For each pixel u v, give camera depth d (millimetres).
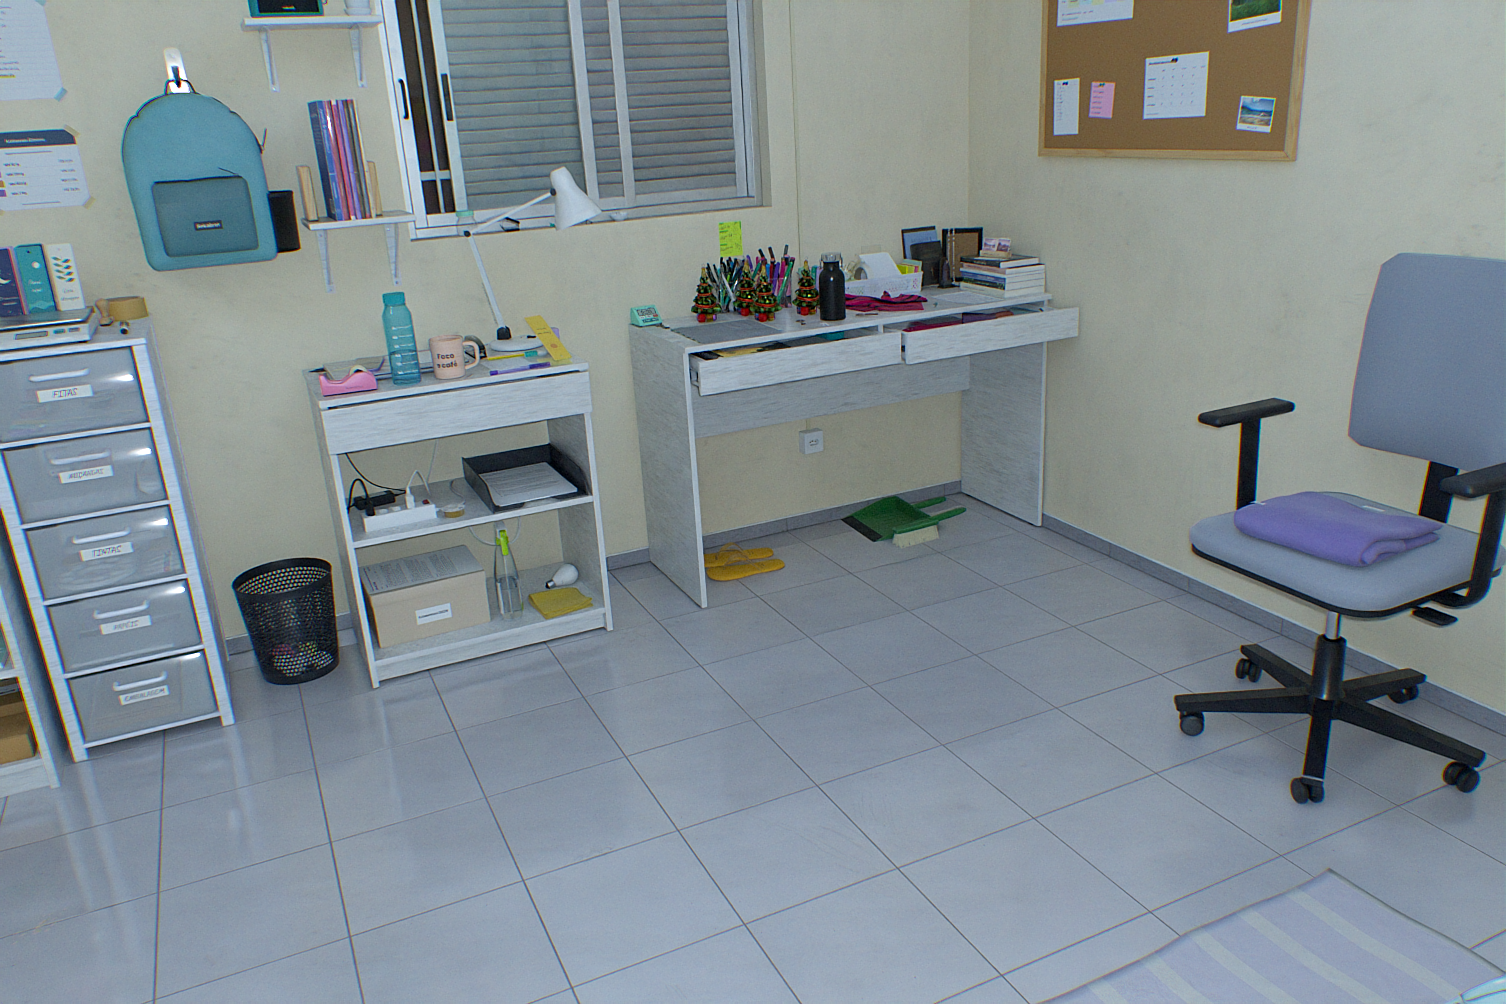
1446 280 2279
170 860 2261
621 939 1972
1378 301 2409
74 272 2646
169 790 2504
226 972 1949
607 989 1861
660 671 2905
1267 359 2788
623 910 2043
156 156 2614
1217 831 2163
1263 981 1789
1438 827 2139
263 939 2024
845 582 3375
